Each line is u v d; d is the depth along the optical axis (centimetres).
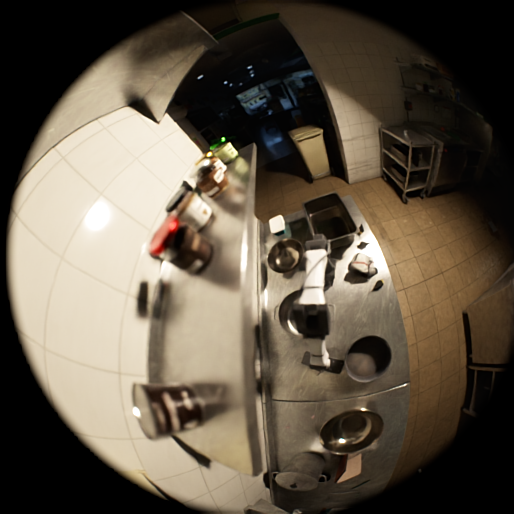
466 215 84.8
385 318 54.0
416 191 146.6
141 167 33.4
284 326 66.9
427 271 107.8
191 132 237.1
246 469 6.7
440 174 89.1
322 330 36.7
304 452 31.5
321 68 66.7
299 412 48.3
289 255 94.2
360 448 19.2
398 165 142.2
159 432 7.0
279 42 99.5
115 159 23.3
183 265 26.2
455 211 99.4
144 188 35.0
